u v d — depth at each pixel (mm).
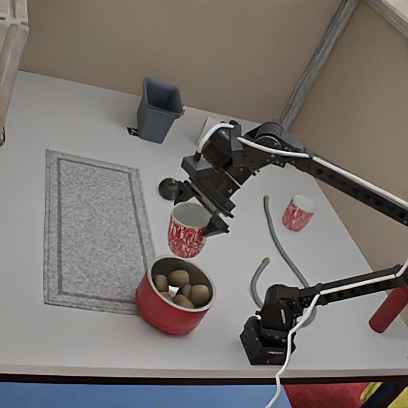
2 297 1268
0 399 1758
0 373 1175
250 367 1408
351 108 2173
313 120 2370
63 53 2062
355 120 2145
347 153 2161
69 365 1205
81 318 1316
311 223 2042
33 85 2009
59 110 1952
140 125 2019
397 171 1926
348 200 2122
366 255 2002
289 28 2251
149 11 2053
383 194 1200
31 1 1910
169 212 1761
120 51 2120
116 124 2030
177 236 1235
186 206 1282
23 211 1507
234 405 2117
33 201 1553
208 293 1406
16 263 1361
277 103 2465
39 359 1186
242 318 1532
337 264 1909
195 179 1237
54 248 1445
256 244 1814
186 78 2269
